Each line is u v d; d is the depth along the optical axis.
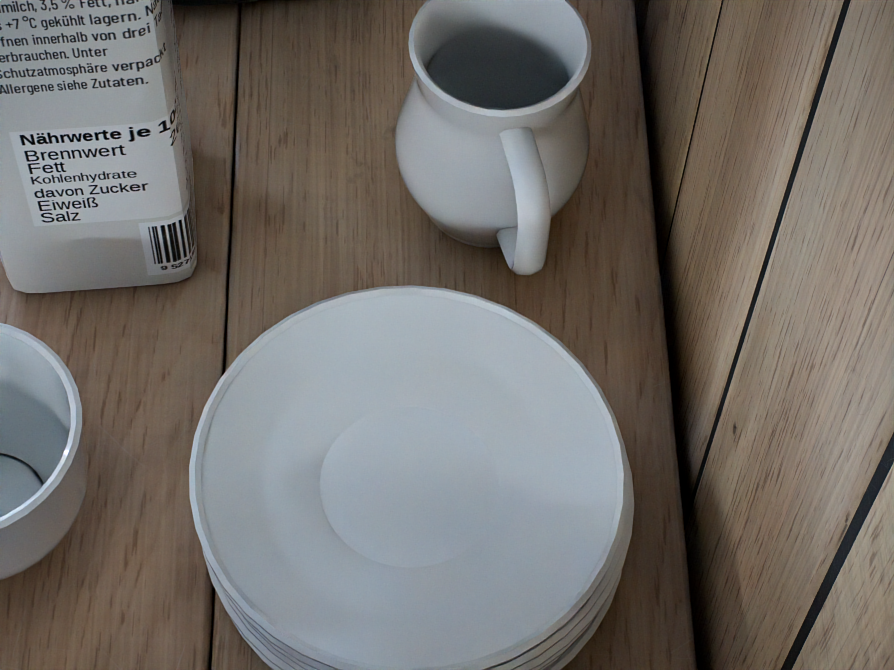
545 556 0.625
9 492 0.670
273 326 0.657
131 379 0.705
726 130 0.625
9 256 0.700
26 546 0.621
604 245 0.743
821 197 0.493
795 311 0.524
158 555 0.669
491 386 0.658
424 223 0.746
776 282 0.548
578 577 0.617
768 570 0.560
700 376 0.676
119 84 0.622
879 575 0.436
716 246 0.644
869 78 0.445
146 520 0.675
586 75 0.787
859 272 0.454
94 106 0.630
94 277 0.715
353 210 0.748
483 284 0.732
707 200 0.661
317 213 0.746
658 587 0.669
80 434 0.618
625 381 0.712
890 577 0.427
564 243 0.743
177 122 0.656
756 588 0.578
